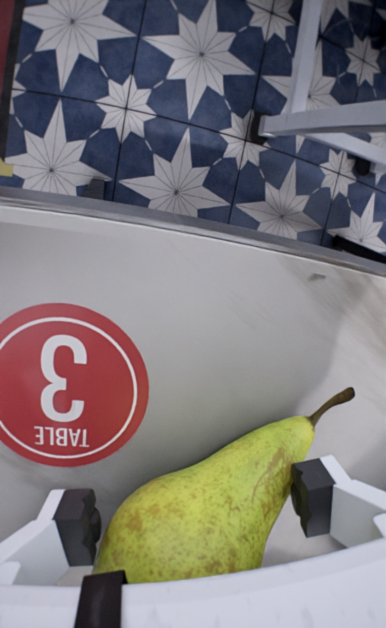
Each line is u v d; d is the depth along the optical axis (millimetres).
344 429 153
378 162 695
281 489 112
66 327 100
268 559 182
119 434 120
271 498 109
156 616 53
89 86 669
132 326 106
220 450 125
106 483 127
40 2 572
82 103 679
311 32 552
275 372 128
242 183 840
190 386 120
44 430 111
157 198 802
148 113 724
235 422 132
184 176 798
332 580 56
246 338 119
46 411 109
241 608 53
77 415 112
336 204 928
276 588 56
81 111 685
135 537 93
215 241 103
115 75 674
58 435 113
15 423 107
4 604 55
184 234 100
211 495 104
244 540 98
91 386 110
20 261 90
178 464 133
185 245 101
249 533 100
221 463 116
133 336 107
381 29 761
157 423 122
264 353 123
